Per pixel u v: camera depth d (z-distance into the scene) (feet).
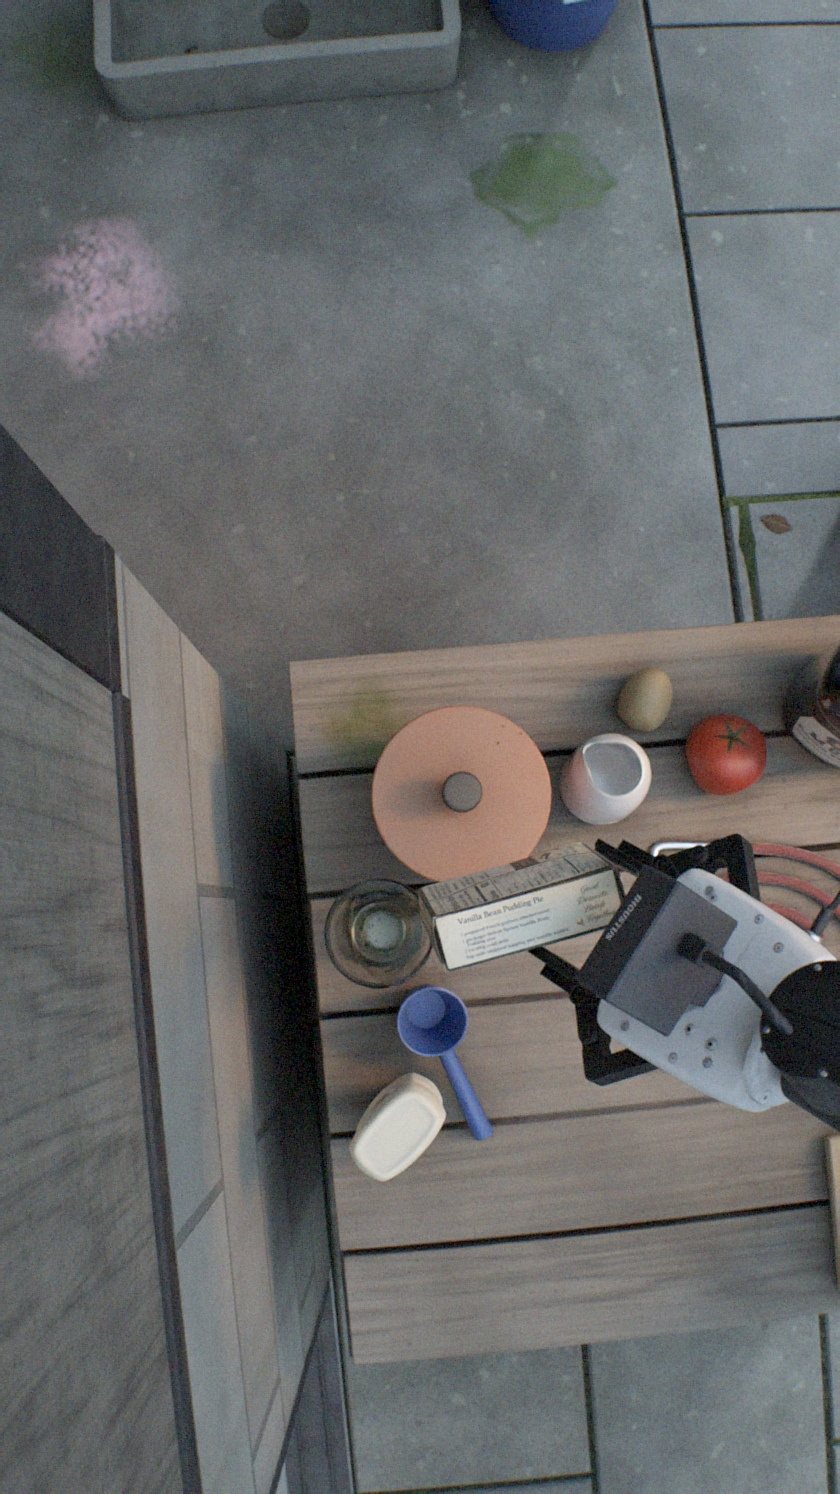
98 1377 1.913
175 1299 2.458
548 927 2.730
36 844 1.930
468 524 6.095
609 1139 3.769
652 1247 3.734
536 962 3.825
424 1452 5.648
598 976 2.307
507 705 3.904
